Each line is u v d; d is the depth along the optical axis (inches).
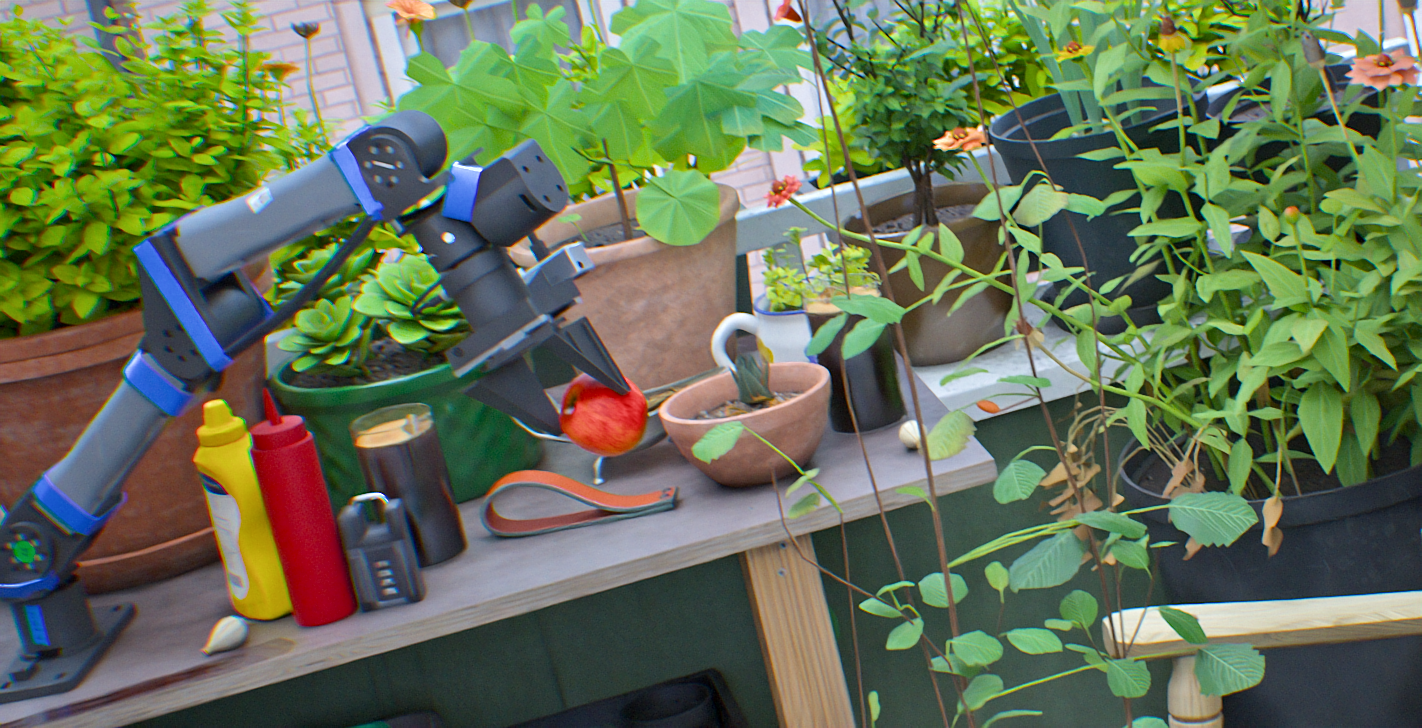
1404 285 132.91
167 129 136.67
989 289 150.95
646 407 123.71
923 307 150.42
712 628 148.82
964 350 151.42
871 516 149.32
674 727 144.53
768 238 155.18
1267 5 142.90
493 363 121.15
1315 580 139.37
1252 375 136.15
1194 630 100.47
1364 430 137.19
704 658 149.03
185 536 138.74
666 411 134.07
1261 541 139.19
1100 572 100.64
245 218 122.72
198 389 125.68
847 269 139.66
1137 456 147.95
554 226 147.75
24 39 131.91
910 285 150.05
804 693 132.94
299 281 142.12
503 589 128.82
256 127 136.88
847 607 149.98
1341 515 137.98
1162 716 154.45
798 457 133.42
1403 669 141.02
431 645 146.20
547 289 121.22
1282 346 135.30
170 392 125.48
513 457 140.21
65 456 128.12
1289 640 120.94
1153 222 145.80
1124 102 155.34
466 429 138.37
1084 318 141.34
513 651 147.06
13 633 135.46
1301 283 134.75
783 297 139.51
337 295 141.56
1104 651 153.14
